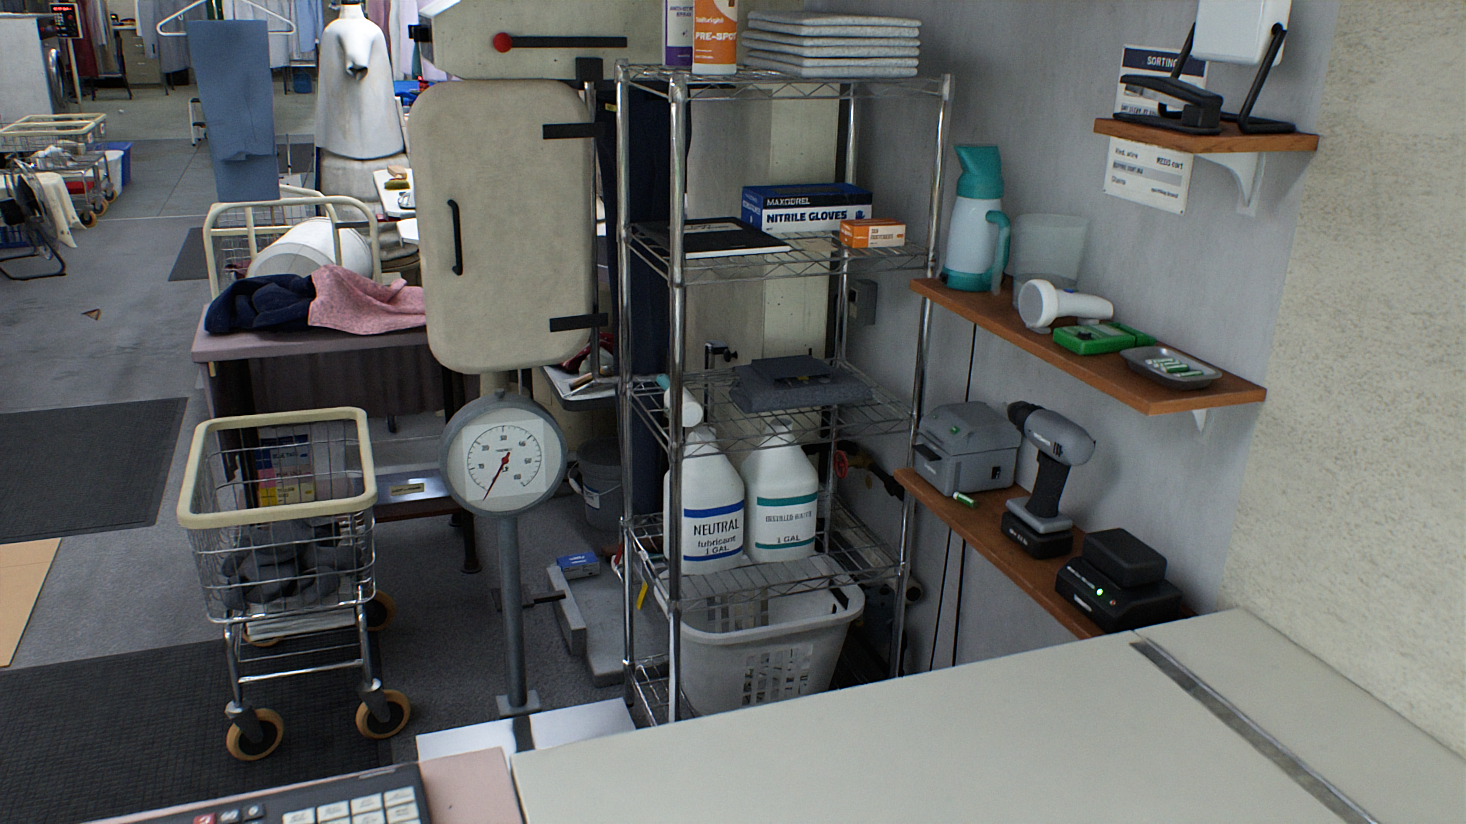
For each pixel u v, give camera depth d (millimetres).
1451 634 1281
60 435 4221
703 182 2907
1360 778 1243
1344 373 1388
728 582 2661
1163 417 1714
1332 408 1411
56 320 5611
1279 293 1473
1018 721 1333
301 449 3252
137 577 3264
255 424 2751
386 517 3234
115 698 2709
